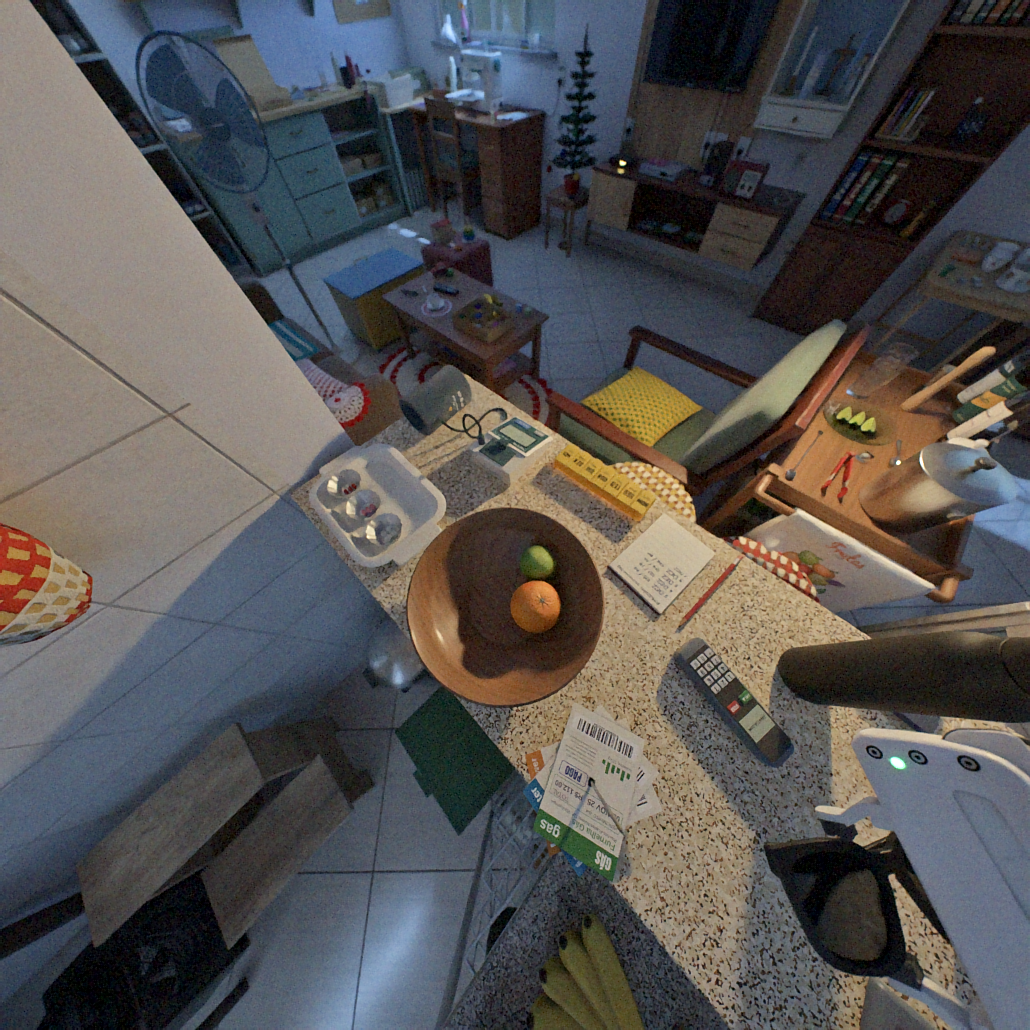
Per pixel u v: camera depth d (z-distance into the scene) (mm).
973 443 758
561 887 431
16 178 259
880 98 1676
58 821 688
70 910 796
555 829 344
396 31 3043
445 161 3106
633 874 344
